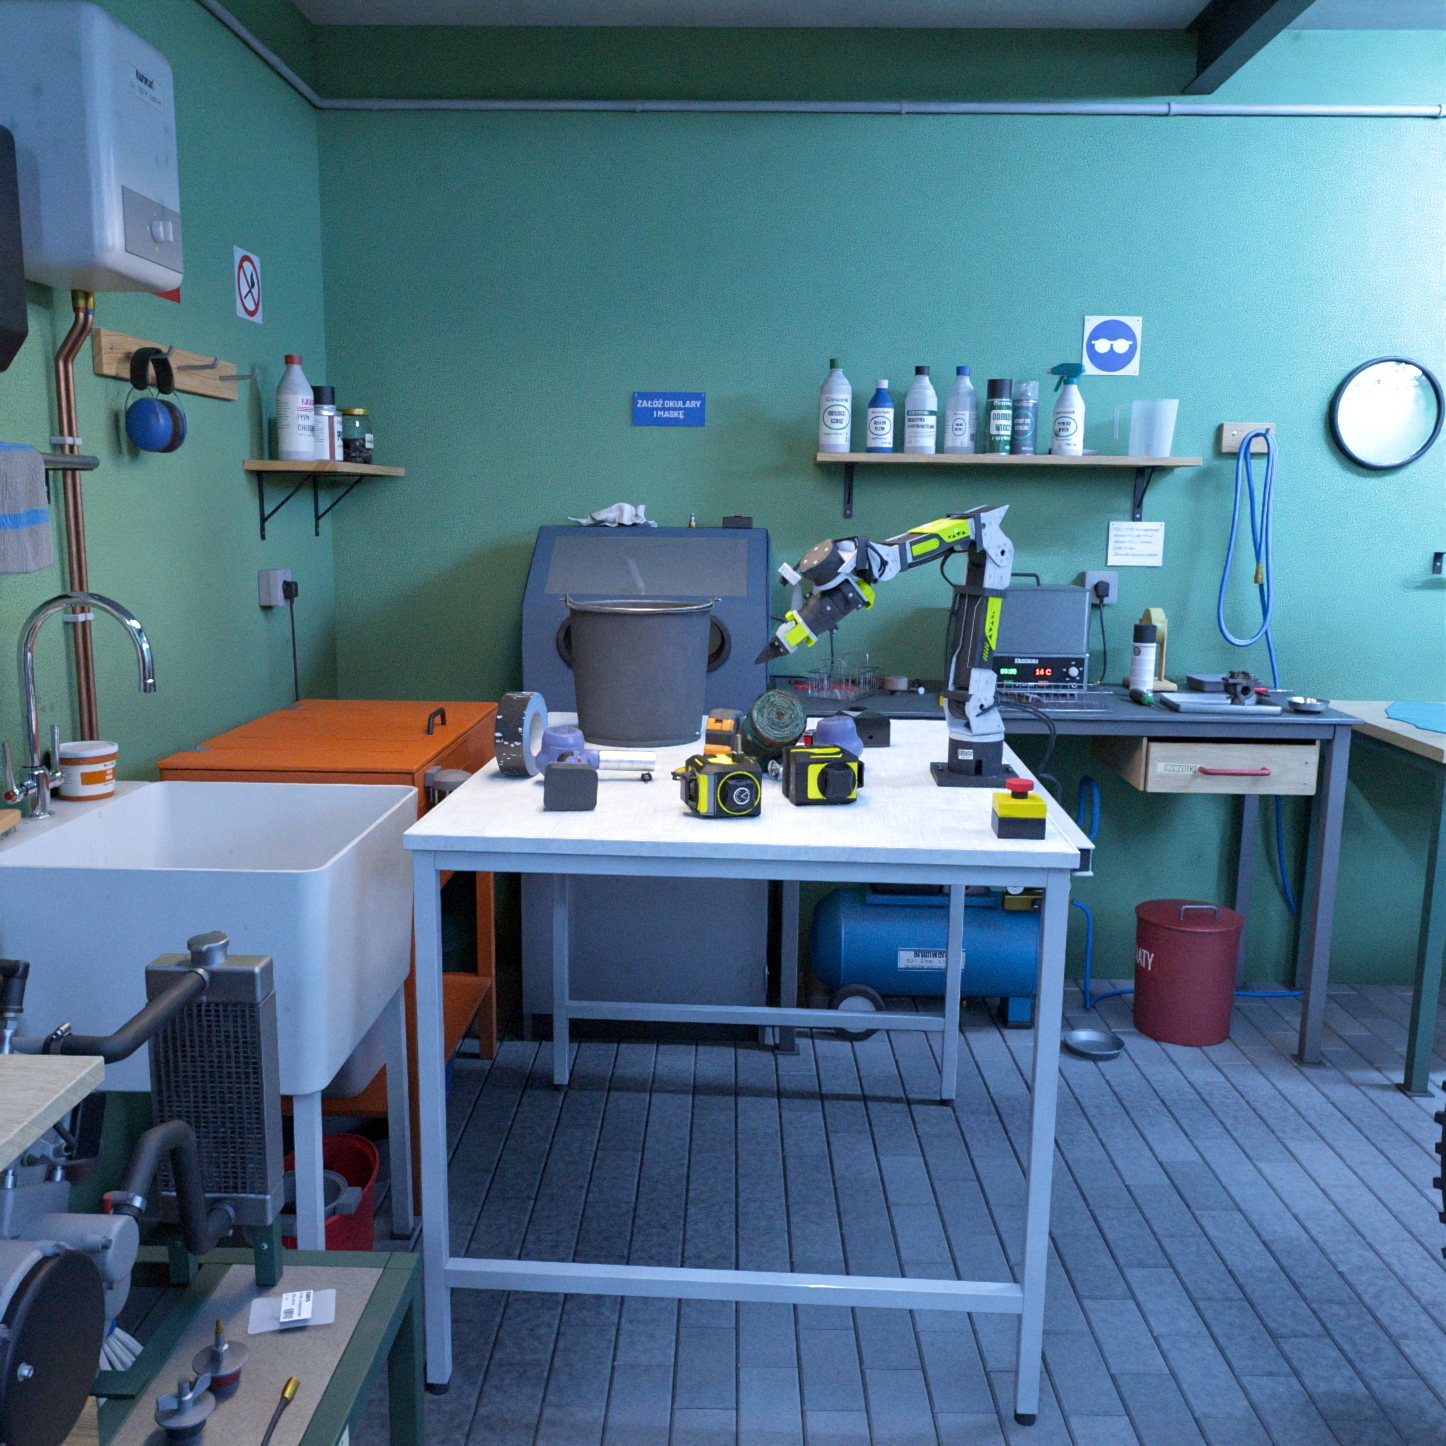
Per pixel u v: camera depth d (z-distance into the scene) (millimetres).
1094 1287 2330
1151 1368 2113
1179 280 3520
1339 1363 2131
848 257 3531
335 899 1873
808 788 2059
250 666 3107
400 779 2372
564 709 3240
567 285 3561
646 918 3274
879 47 3440
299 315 3400
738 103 3446
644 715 2527
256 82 3083
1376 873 3782
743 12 3340
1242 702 3230
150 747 2596
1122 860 3794
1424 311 3518
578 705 2605
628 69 3464
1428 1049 3095
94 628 2366
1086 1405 2024
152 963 1443
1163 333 3544
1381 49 3411
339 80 3487
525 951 3296
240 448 3024
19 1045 1234
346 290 3578
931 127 3470
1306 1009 3262
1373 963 3828
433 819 1954
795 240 3527
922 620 3691
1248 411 3573
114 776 2235
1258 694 3461
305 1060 1864
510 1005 3596
